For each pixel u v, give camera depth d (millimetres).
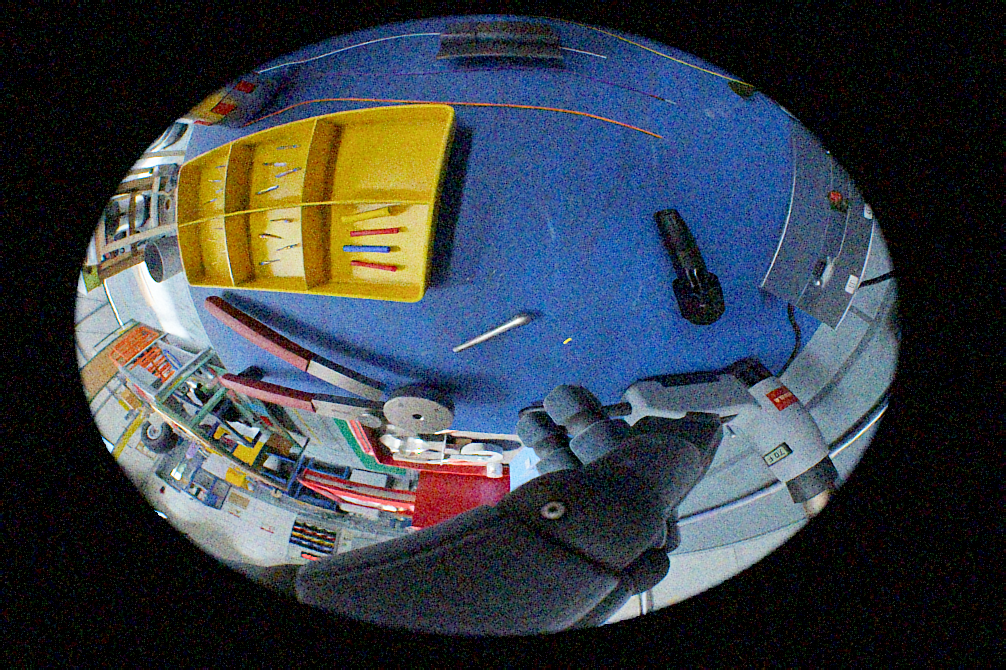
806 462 61
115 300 1000
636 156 93
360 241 125
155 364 1180
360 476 2668
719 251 124
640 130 80
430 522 483
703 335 168
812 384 159
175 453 1754
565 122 83
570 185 108
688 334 167
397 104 74
